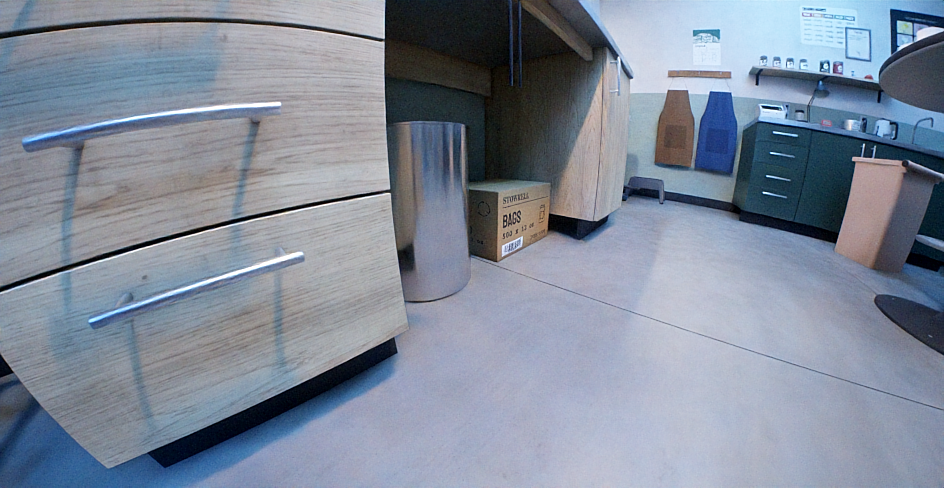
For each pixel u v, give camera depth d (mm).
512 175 1285
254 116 155
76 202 75
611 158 1043
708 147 1945
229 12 126
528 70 1046
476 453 284
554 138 1073
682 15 1673
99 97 72
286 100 195
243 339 208
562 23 625
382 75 262
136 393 117
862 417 151
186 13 100
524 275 803
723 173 1948
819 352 315
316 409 327
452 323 570
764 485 156
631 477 228
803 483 131
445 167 564
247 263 204
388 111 901
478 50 941
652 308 590
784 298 542
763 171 1353
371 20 227
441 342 508
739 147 1768
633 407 331
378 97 267
